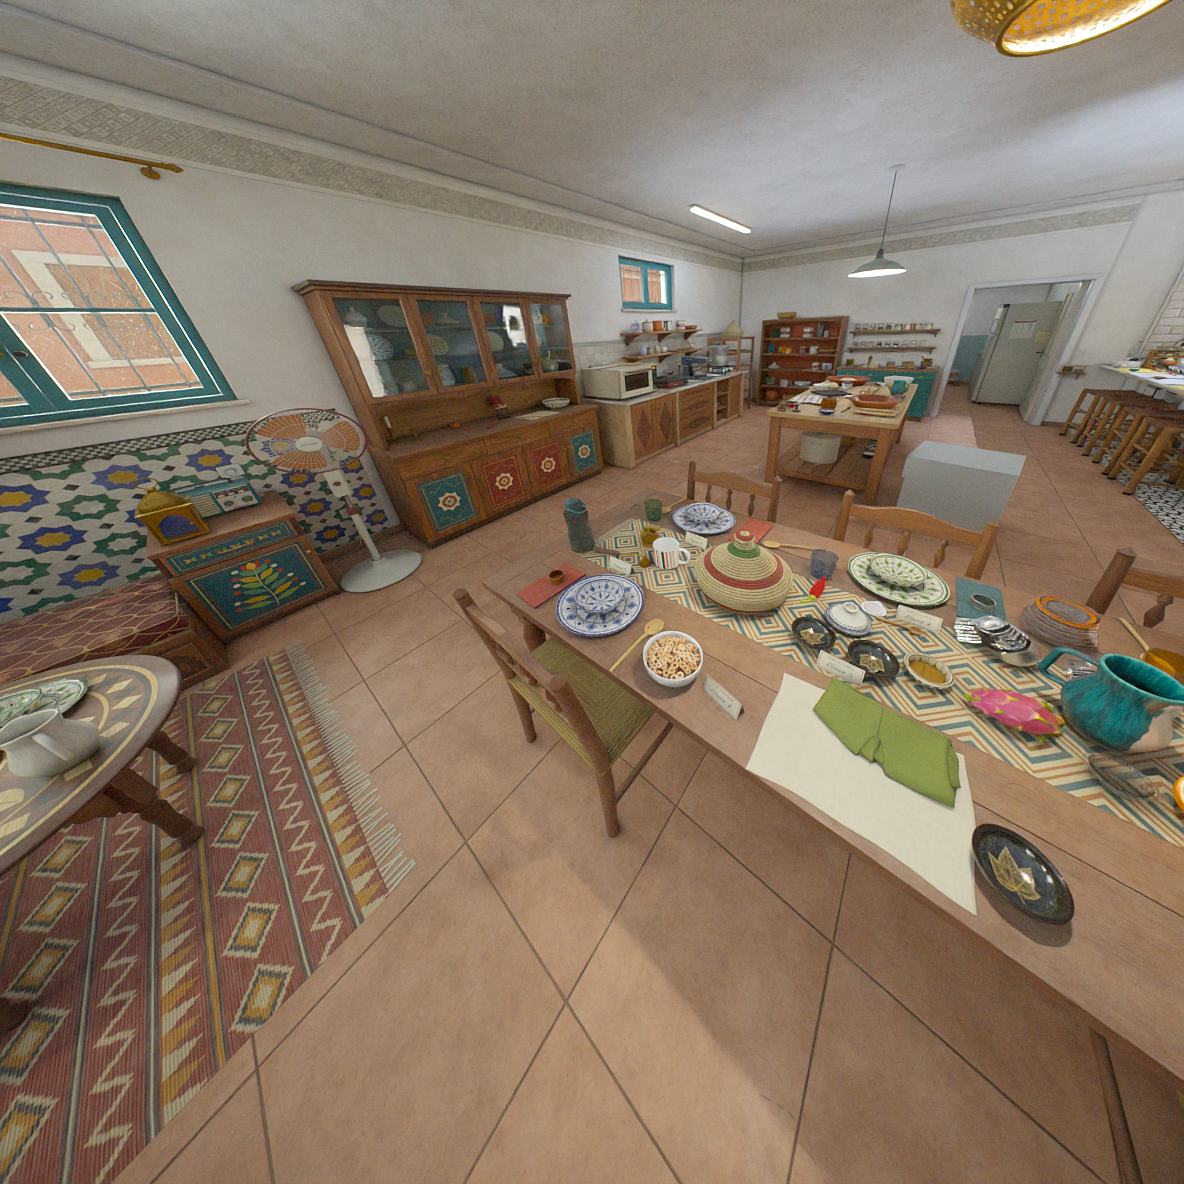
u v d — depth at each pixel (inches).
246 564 64.43
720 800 41.03
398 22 47.31
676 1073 26.11
